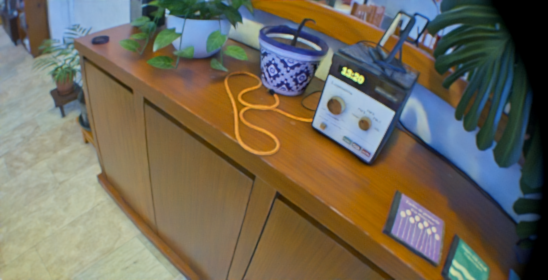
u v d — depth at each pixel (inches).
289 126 25.35
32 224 51.43
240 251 32.35
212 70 31.59
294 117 26.21
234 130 23.94
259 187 24.49
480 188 23.25
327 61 33.39
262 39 25.88
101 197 59.53
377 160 23.67
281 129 24.86
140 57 32.83
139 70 30.22
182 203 37.03
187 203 35.97
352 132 22.17
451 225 18.98
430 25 17.24
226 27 30.87
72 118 78.14
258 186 24.52
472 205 21.12
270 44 25.19
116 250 51.27
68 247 49.67
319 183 20.71
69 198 57.96
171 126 29.85
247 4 28.98
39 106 81.55
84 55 37.15
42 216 53.36
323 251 22.65
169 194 38.60
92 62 38.70
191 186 33.04
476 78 13.23
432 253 16.36
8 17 112.17
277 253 27.50
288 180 20.98
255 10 36.44
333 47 31.73
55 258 47.36
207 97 27.20
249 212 27.31
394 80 17.98
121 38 37.73
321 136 24.95
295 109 27.60
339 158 23.08
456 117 16.50
